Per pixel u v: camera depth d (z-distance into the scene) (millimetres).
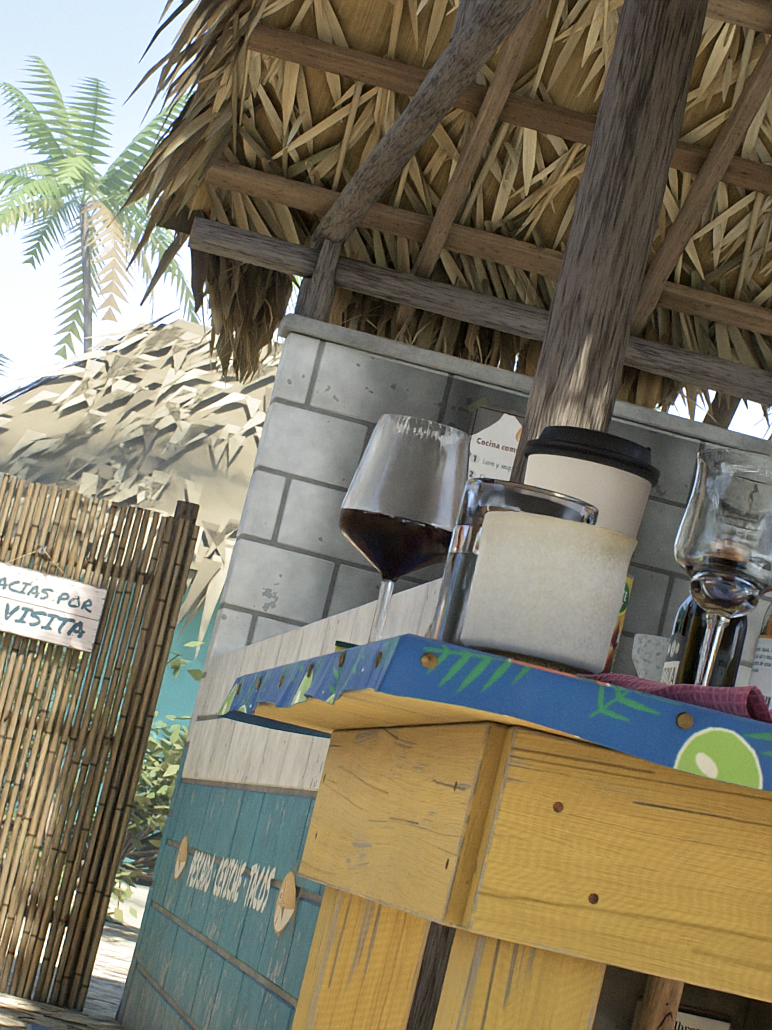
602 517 1691
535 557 1419
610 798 1424
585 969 1435
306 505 8471
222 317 9123
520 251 8789
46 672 8530
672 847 1427
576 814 1420
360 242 8940
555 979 1433
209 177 8696
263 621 8423
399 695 1337
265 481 8458
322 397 8507
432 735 1591
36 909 8478
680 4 4216
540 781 1419
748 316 8901
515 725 1433
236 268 9040
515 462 4166
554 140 8459
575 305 4158
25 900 8464
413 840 1565
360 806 1787
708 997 8439
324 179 8757
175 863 7841
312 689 1584
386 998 1930
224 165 8669
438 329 9066
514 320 8803
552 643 1414
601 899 1419
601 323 4143
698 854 1429
